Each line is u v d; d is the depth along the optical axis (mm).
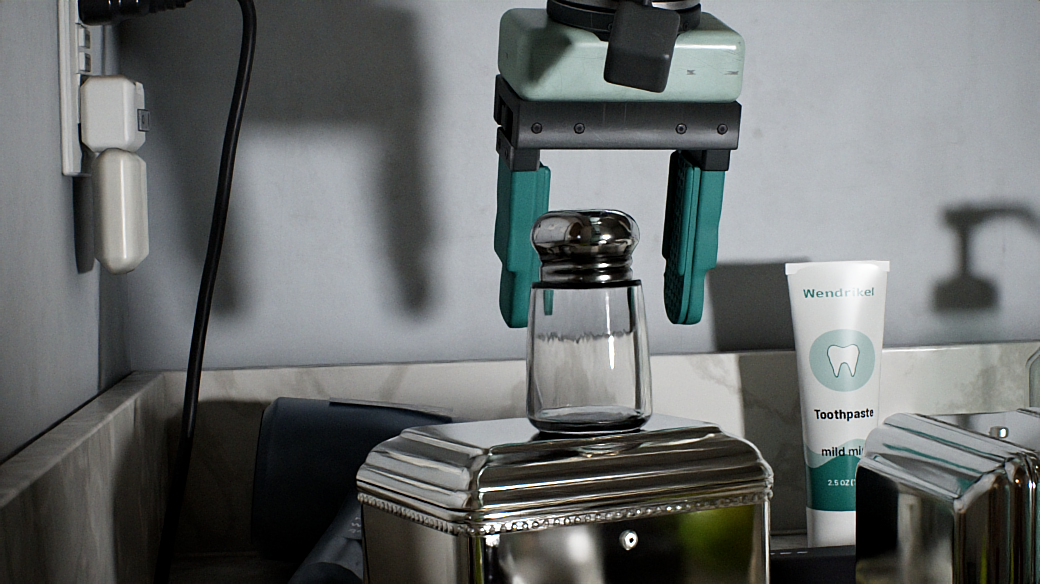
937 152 1053
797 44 1044
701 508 696
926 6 1048
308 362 1035
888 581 664
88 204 898
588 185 1041
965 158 1054
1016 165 1056
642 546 686
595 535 677
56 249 807
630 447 693
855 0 1045
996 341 1052
